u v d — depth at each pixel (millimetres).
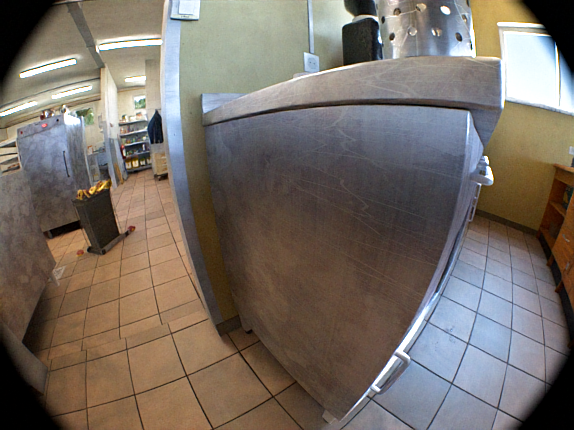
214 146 495
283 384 609
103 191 1367
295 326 390
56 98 2975
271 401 541
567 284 488
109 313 815
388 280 191
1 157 1007
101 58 2249
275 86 244
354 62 642
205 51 461
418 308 166
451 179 122
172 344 734
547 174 1085
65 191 1520
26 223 624
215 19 430
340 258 241
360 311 233
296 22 587
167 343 733
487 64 70
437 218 139
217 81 520
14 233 493
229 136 406
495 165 1629
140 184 3848
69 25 1046
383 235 186
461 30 84
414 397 478
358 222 207
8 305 321
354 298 237
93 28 1407
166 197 2818
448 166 122
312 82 195
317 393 412
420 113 127
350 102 171
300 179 264
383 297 200
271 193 328
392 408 462
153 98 3769
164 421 400
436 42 97
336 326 279
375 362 226
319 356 346
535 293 699
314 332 335
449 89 99
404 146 147
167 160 591
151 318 854
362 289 223
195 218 617
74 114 1642
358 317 238
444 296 934
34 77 1539
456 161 116
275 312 452
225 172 470
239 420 462
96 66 2582
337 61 770
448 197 128
